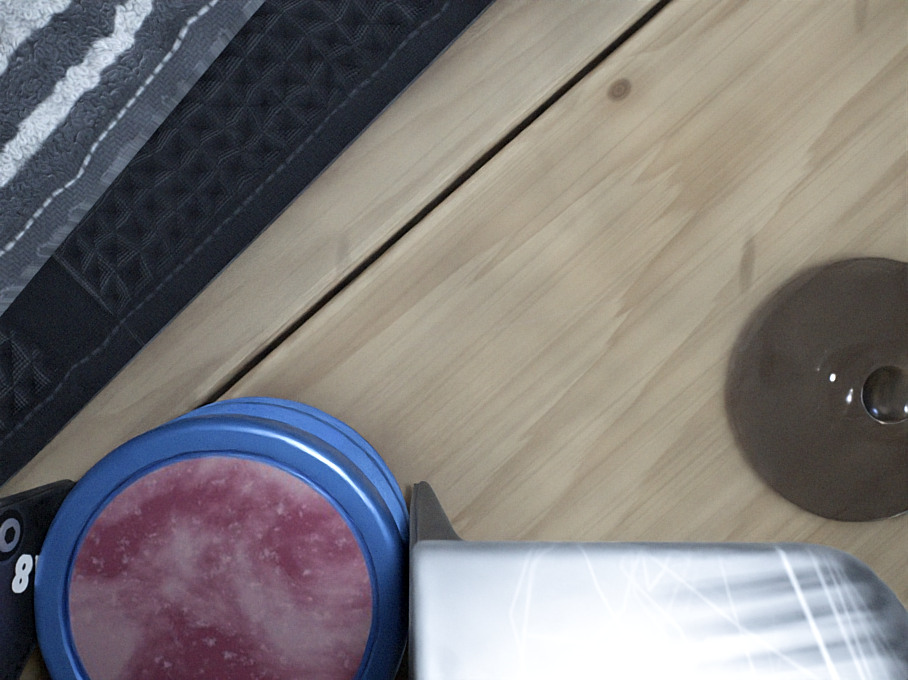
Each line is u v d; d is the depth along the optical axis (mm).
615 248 153
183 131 146
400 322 153
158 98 137
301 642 124
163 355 153
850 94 152
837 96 152
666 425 155
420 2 145
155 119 138
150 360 153
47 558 122
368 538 123
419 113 151
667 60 151
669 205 153
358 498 122
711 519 156
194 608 123
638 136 152
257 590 123
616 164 152
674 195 153
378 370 154
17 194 138
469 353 154
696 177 153
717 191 153
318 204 152
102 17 137
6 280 139
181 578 123
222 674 124
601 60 166
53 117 137
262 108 146
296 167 146
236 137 146
